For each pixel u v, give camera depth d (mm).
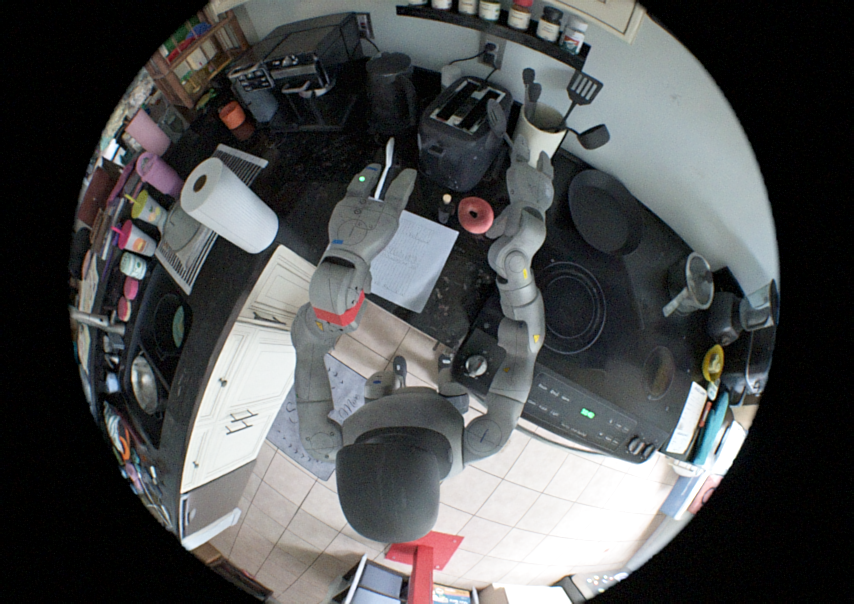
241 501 1293
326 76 561
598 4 128
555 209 697
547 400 609
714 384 541
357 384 1489
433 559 1088
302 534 1250
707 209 495
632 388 585
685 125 364
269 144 787
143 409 659
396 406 464
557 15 311
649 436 551
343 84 730
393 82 594
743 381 404
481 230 674
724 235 491
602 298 642
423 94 808
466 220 674
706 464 471
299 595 1019
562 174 721
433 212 707
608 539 1121
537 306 432
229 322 671
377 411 450
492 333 634
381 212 351
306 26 502
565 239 678
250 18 598
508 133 762
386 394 821
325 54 507
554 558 1136
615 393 586
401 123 738
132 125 409
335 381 1494
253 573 1053
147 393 744
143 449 526
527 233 388
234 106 754
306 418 406
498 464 1370
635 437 562
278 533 1239
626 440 568
